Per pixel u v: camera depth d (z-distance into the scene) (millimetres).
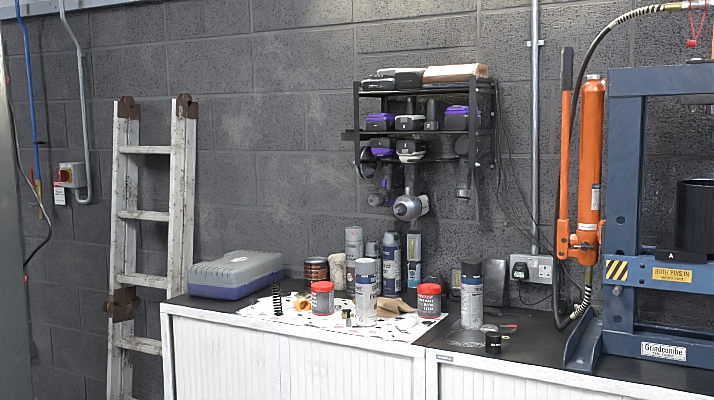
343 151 2377
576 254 1735
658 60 1836
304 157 2459
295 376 2004
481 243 2157
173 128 2585
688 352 1584
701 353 1571
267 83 2500
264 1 2458
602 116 1659
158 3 2719
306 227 2495
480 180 2132
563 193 1728
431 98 2181
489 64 2070
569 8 1933
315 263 2344
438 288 1980
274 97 2491
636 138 1583
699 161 1819
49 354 3381
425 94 2190
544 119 2009
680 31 1801
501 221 2114
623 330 1654
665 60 1827
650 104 1860
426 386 1767
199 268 2259
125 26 2828
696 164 1824
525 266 2035
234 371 2124
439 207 2216
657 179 1876
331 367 1933
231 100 2595
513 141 2064
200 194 2739
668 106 1838
